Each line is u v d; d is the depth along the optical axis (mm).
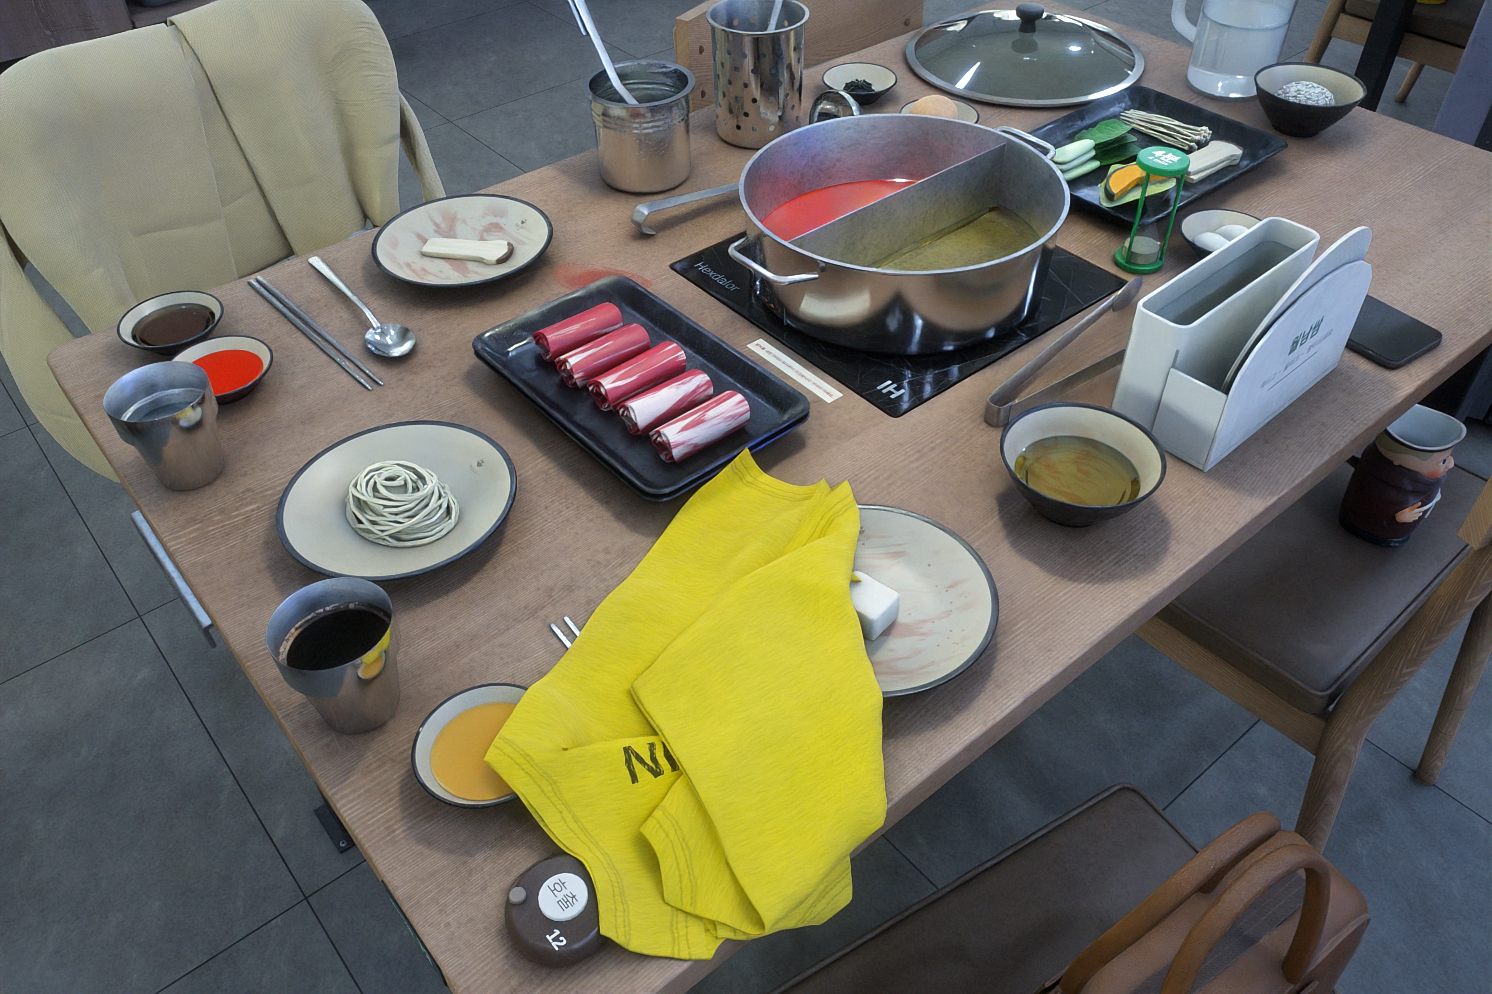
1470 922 1369
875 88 1355
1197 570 811
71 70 1249
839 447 896
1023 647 748
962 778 1524
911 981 874
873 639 744
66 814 1506
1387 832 1457
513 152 2855
